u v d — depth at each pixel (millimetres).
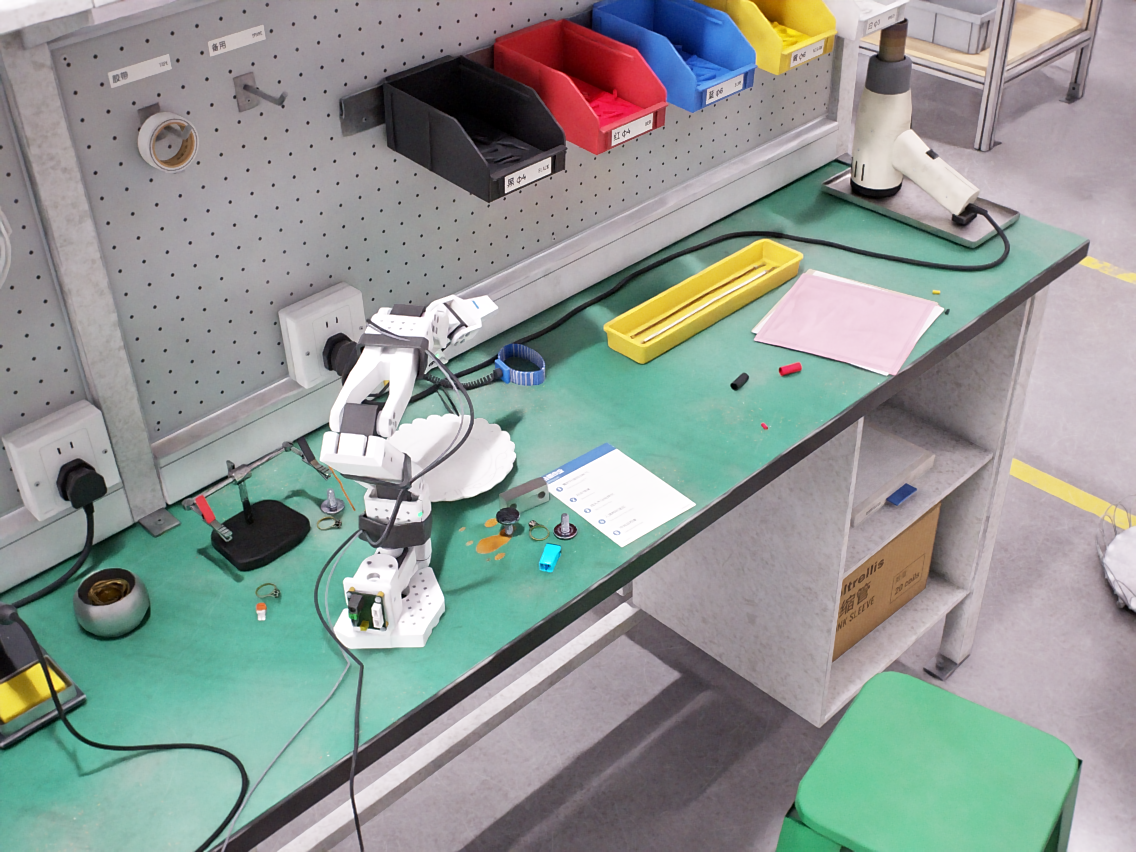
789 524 1787
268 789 1088
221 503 1388
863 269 1750
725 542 1906
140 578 1252
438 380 1535
